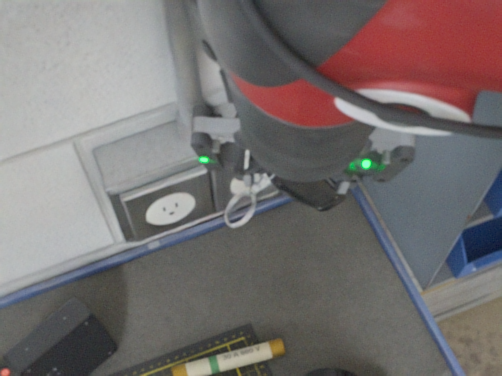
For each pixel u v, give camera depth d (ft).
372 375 2.434
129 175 1.949
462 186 1.951
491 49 0.590
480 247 2.527
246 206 2.685
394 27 0.584
